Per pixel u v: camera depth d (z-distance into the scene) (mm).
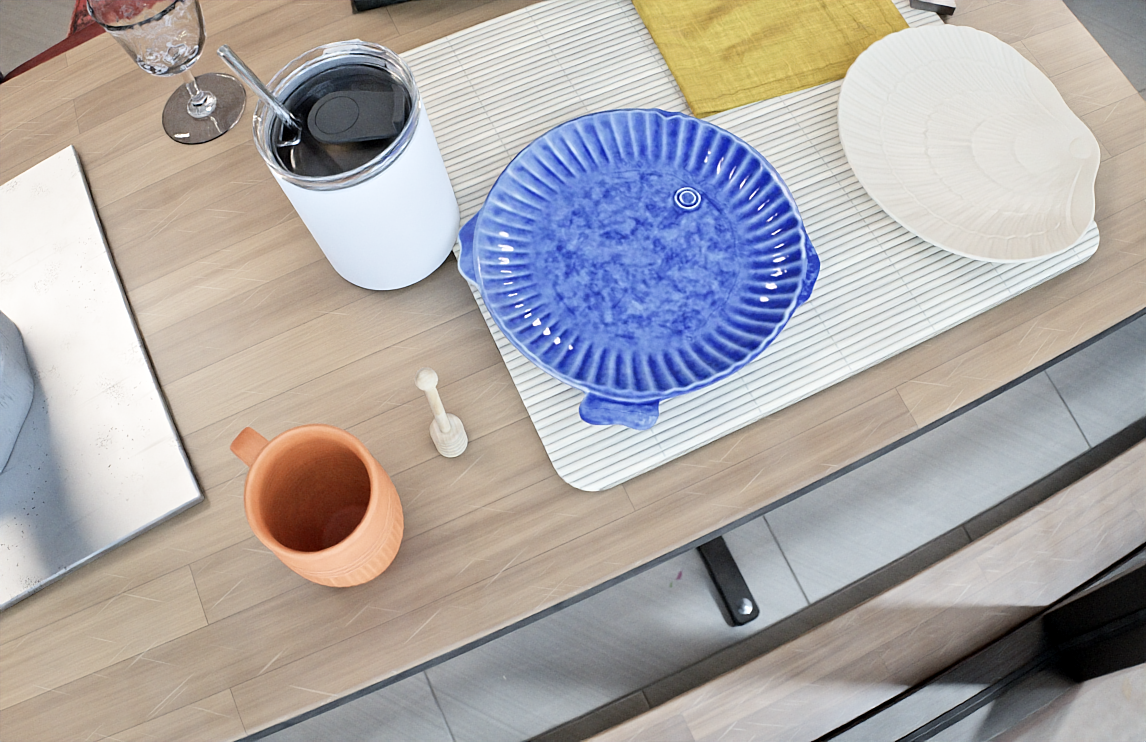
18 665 592
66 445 642
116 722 577
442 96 745
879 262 675
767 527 1675
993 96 719
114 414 649
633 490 625
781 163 709
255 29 791
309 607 604
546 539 615
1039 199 683
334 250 640
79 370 663
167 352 677
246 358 672
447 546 616
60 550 613
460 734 1563
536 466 634
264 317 684
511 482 630
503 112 737
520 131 729
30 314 683
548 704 1576
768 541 1665
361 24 786
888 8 764
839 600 1619
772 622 1611
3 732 575
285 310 685
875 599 1319
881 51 714
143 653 595
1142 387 1737
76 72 787
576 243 678
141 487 628
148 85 775
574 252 675
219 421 655
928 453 1711
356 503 619
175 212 722
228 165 737
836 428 635
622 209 687
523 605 600
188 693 584
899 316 658
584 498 624
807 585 1632
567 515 620
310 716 596
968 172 694
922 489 1686
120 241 715
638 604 1634
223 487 636
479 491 629
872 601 1318
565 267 671
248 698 582
